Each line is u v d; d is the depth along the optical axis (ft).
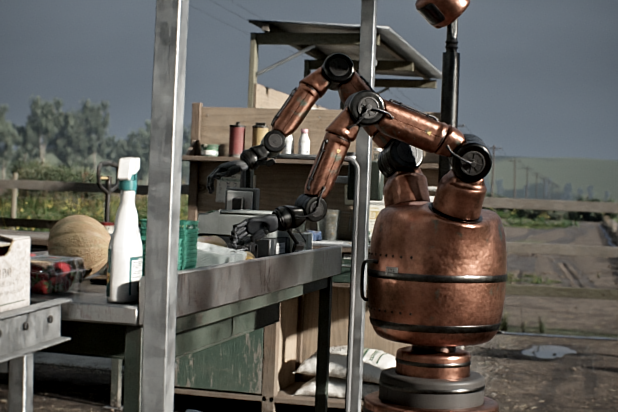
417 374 10.445
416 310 10.154
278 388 17.883
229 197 11.881
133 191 6.933
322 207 9.828
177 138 6.445
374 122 9.851
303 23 22.809
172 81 6.392
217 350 17.556
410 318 10.186
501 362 24.909
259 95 23.401
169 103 6.396
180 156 6.506
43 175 110.569
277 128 10.979
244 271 8.566
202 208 19.408
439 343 10.222
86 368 21.723
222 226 10.869
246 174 12.022
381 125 9.911
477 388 10.432
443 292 10.110
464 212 10.113
